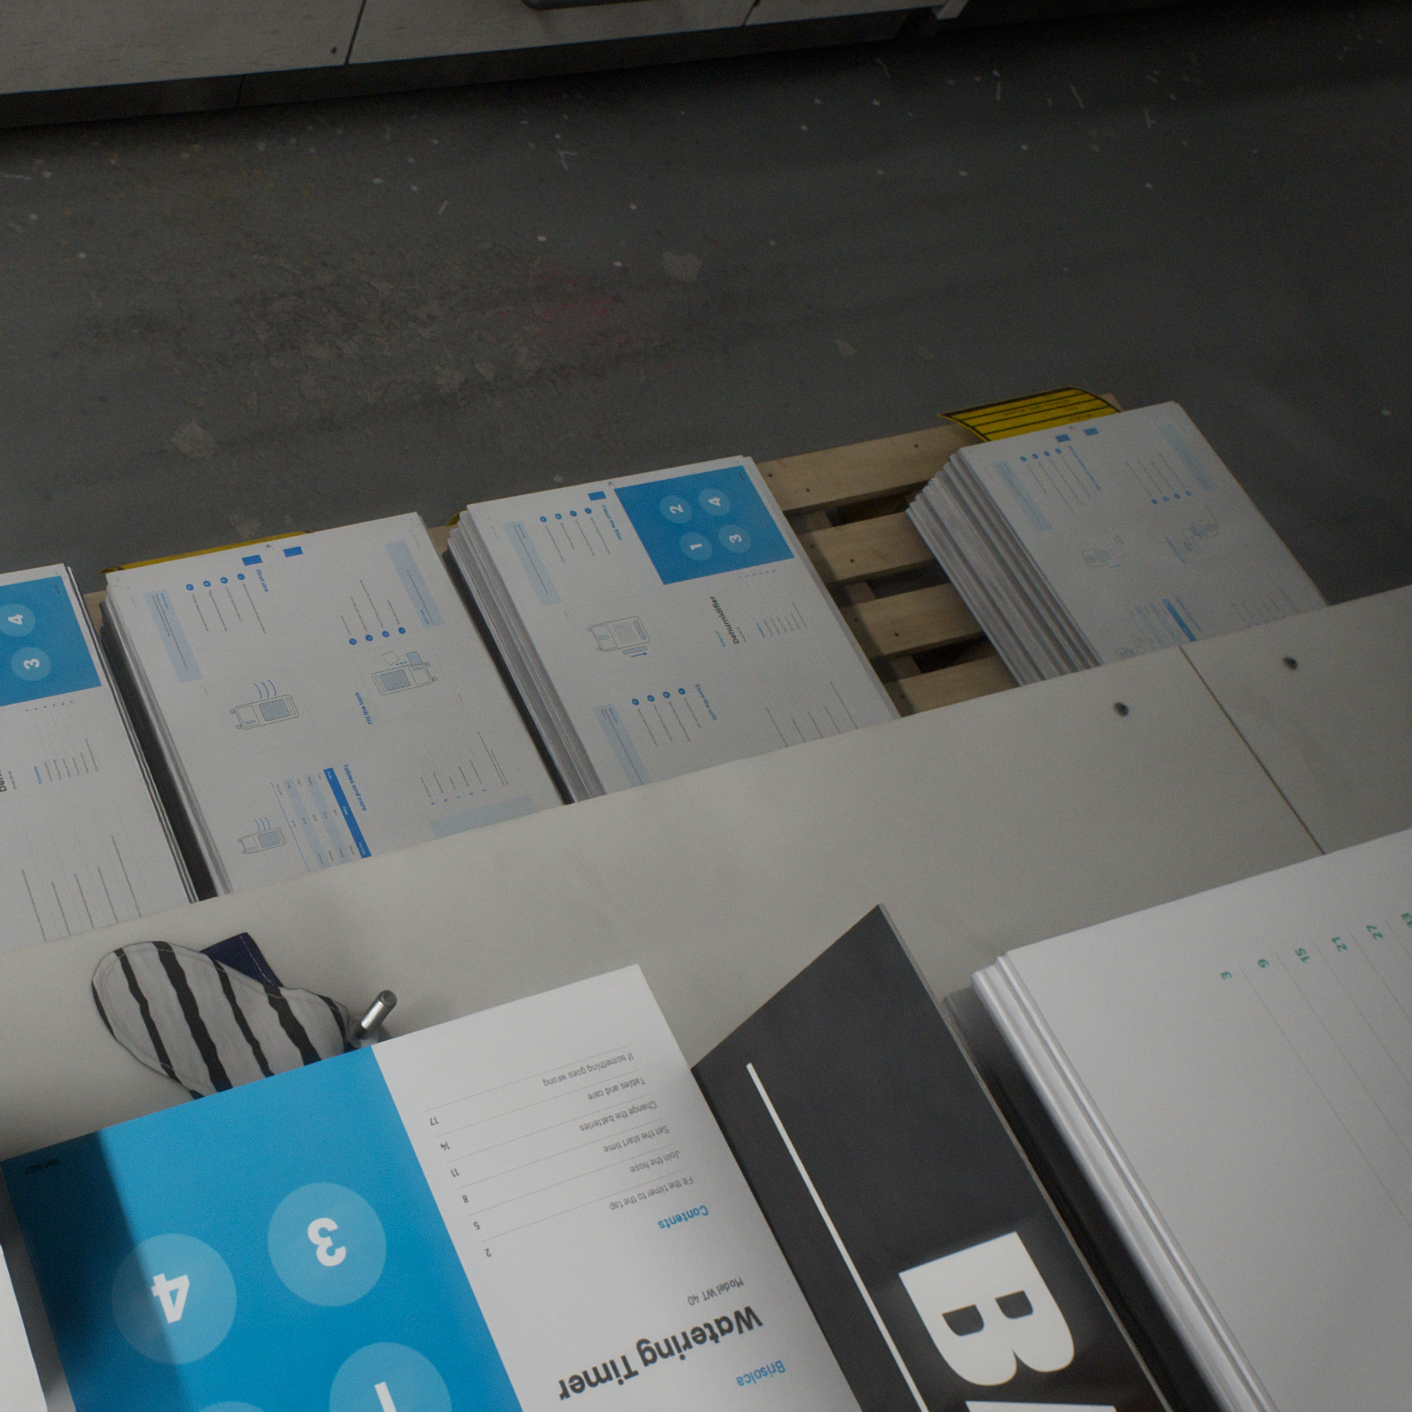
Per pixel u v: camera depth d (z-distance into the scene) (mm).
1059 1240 345
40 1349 427
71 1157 445
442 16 2113
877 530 1921
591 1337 452
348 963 701
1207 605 1798
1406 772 877
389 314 2119
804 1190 450
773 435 2159
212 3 1967
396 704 1444
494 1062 484
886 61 2574
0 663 1368
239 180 2173
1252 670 889
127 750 1355
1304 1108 413
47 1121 643
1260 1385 378
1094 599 1769
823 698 1535
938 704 1818
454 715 1451
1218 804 841
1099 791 830
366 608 1485
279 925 703
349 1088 471
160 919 692
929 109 2540
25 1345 378
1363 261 2578
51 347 1978
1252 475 2305
